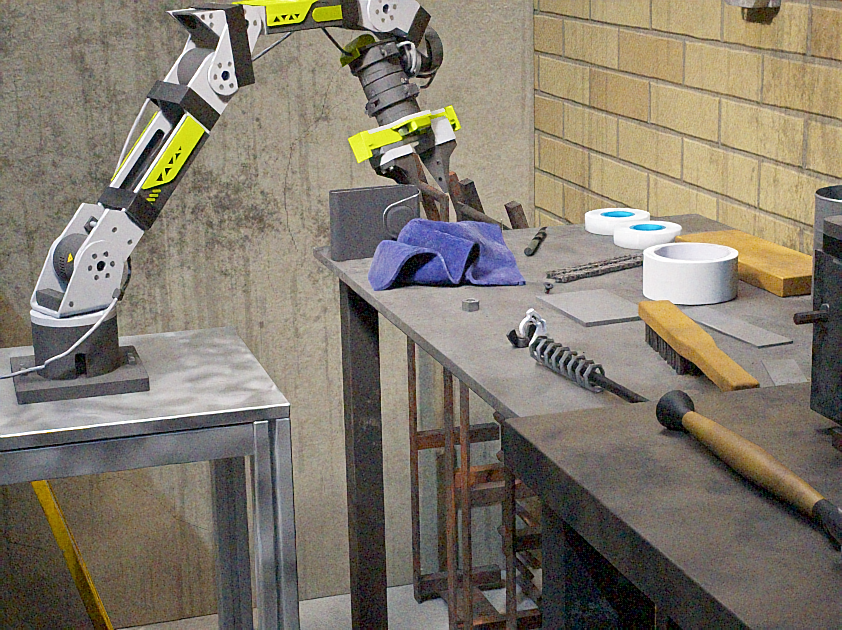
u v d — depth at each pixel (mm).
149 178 1819
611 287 1800
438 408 2915
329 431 2862
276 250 2756
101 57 2595
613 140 2531
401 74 2029
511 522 2373
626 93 2468
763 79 2070
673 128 2328
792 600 822
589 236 2063
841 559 841
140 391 1794
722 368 1360
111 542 2789
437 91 2776
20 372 1784
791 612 809
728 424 1090
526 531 2396
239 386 1805
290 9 1903
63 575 2777
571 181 2710
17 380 1796
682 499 960
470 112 2803
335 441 2870
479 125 2814
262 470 1750
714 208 2231
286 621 1800
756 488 974
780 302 1719
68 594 2787
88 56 2589
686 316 1525
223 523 2076
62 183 2623
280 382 2813
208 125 1863
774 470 950
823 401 1061
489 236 1928
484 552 3011
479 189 2841
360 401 2038
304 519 2887
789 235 2046
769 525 918
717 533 908
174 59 2630
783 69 2021
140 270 2694
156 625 2841
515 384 1458
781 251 1854
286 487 1763
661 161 2375
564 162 2731
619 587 1285
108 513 2775
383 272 1831
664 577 884
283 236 2754
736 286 1739
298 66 2694
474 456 2959
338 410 2858
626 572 933
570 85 2674
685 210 2316
